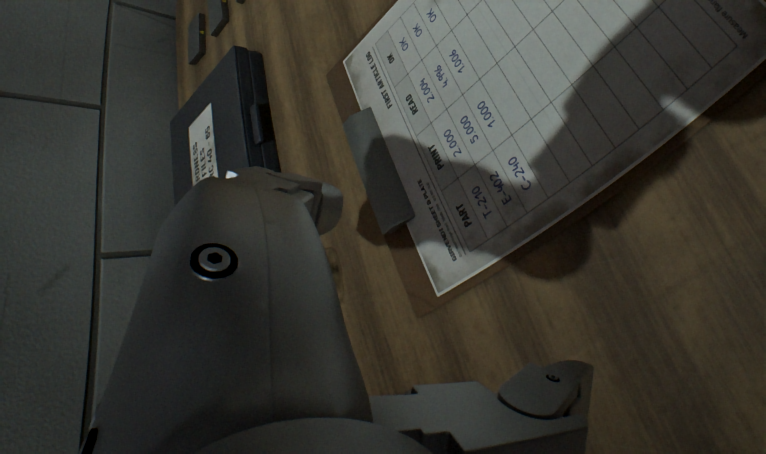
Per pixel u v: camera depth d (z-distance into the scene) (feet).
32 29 1.808
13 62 1.666
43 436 1.121
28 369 1.180
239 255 0.236
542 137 0.909
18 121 1.556
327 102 1.395
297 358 0.190
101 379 1.280
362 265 1.133
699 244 0.677
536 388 0.304
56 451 1.121
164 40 2.380
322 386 0.181
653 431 0.632
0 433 1.068
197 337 0.180
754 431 0.559
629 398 0.667
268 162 1.442
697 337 0.635
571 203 0.831
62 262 1.396
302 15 1.609
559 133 0.888
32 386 1.165
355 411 0.179
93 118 1.804
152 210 1.763
